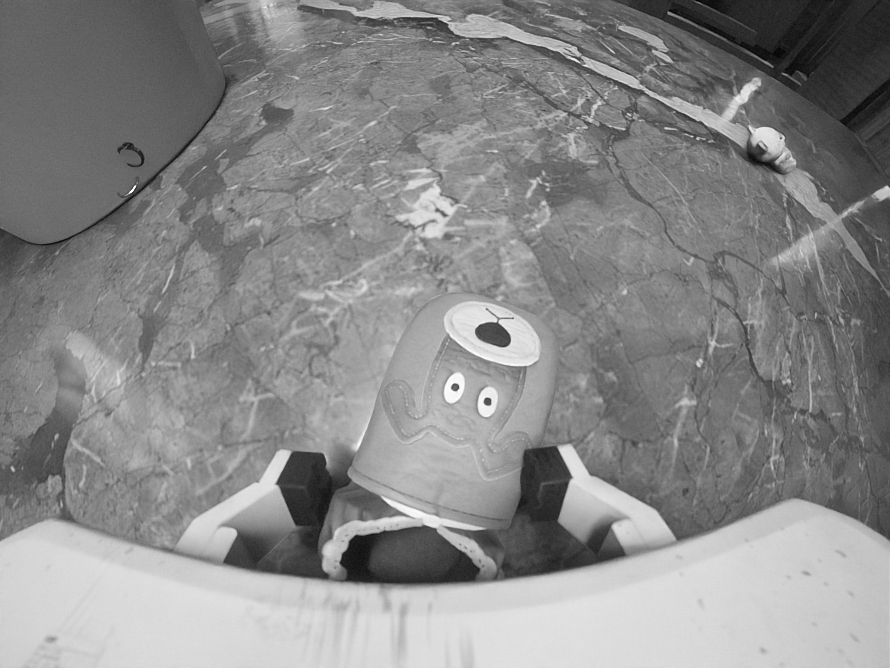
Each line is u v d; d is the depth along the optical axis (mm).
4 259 151
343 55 241
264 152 188
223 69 239
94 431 117
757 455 131
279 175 179
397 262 160
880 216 242
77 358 130
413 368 112
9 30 63
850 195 245
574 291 159
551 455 87
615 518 64
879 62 761
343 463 126
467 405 103
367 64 233
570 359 146
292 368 138
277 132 196
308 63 236
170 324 142
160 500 111
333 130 196
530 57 253
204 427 126
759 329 159
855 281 188
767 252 185
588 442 133
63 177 124
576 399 140
